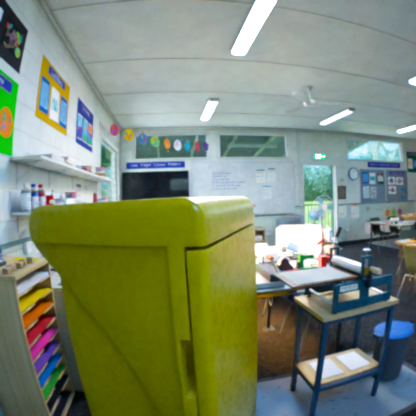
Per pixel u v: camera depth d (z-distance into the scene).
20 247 1.806
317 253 3.927
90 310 0.951
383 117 5.700
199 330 0.817
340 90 4.318
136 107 5.194
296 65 3.503
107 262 0.923
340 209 7.438
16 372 1.117
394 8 1.918
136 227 0.871
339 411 1.395
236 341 1.104
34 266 1.356
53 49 2.283
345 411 1.380
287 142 7.320
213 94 4.703
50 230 0.979
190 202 0.830
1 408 1.079
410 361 1.737
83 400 1.589
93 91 4.017
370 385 1.591
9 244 1.644
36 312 1.373
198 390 0.821
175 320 0.839
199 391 0.820
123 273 0.906
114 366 0.952
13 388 1.109
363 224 7.537
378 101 4.668
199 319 0.817
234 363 1.063
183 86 4.290
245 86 4.345
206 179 6.987
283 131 7.247
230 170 7.059
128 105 5.038
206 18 2.457
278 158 7.223
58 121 2.632
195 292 0.820
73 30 2.395
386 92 4.159
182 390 0.837
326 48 2.957
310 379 1.501
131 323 0.902
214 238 0.898
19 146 1.823
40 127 2.197
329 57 3.183
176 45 2.986
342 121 6.315
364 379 1.686
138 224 0.869
